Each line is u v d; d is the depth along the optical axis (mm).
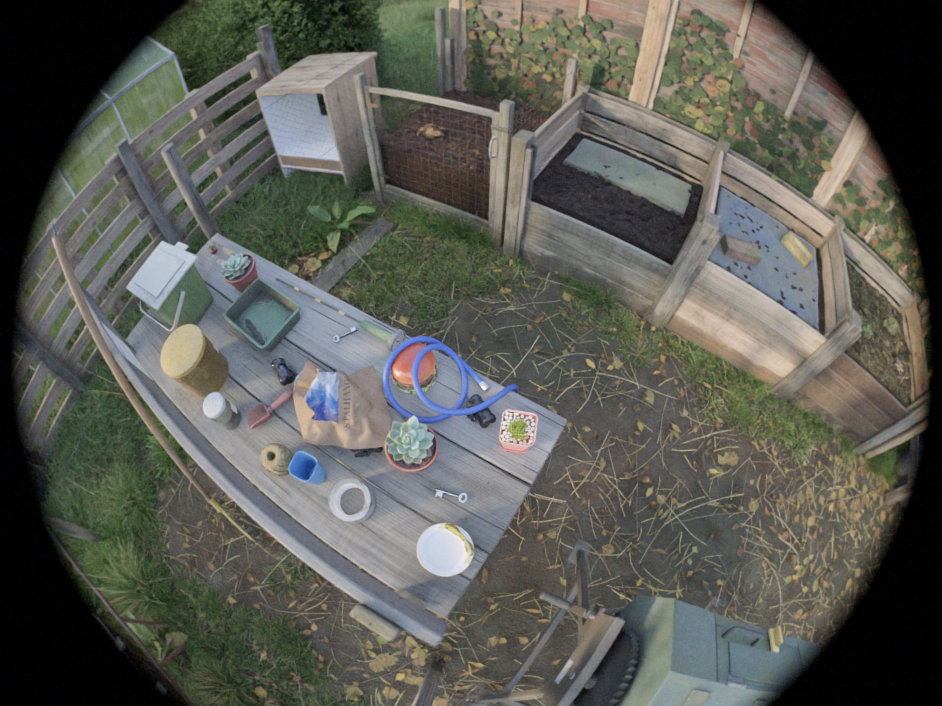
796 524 1569
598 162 2115
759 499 1661
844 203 1596
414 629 487
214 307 1206
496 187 1999
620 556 1590
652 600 825
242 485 633
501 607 1501
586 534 1645
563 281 2243
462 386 1067
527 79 2347
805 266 1698
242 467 964
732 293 1662
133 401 801
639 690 563
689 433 1848
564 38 1922
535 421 961
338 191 2562
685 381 1980
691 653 575
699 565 1535
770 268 1693
